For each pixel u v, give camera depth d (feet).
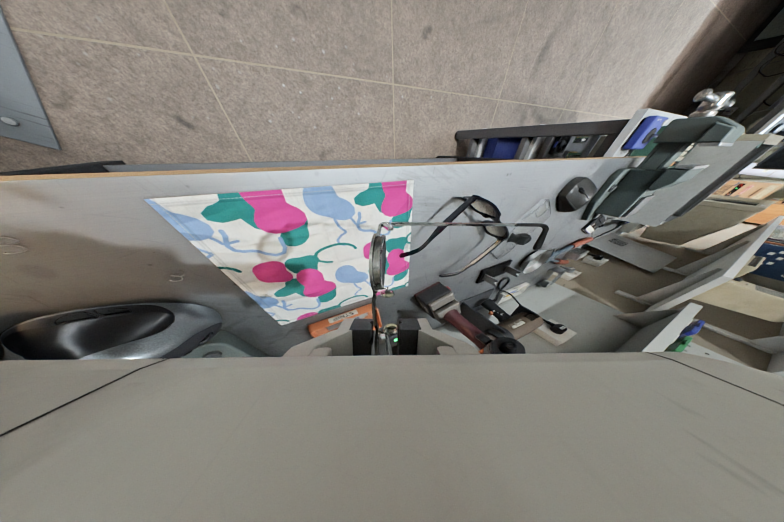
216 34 1.650
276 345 1.046
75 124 1.648
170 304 0.606
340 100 2.297
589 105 4.133
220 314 0.747
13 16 1.282
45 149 1.666
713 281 1.793
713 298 1.949
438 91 2.689
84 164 1.470
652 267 3.288
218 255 0.591
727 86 5.473
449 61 2.506
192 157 2.083
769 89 4.662
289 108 2.153
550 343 1.994
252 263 0.657
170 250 0.530
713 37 4.380
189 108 1.853
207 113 1.922
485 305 2.004
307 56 1.954
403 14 2.046
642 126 1.714
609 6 2.916
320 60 2.011
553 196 1.265
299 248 0.697
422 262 1.118
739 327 2.272
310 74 2.047
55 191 0.378
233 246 0.592
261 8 1.659
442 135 3.149
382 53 2.179
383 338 0.291
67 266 0.460
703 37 4.240
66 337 0.470
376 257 0.296
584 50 3.224
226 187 0.490
